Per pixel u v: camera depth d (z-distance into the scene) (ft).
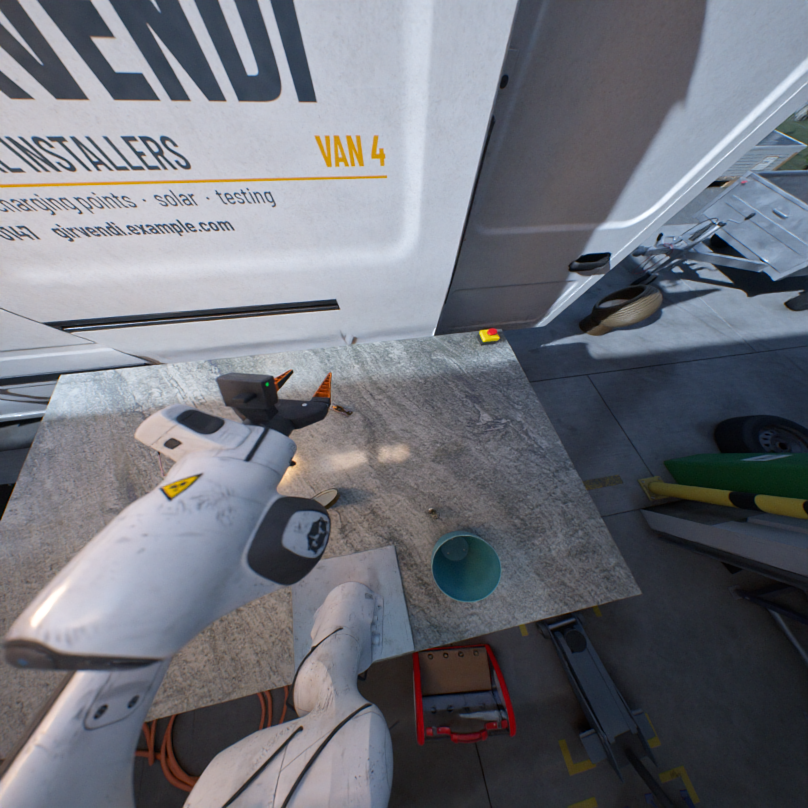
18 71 0.924
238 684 1.742
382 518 2.250
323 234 1.708
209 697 1.708
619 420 5.705
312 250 1.810
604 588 2.096
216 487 0.533
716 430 5.621
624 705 3.361
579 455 5.287
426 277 2.219
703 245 6.340
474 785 3.236
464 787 3.224
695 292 7.848
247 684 1.744
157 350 2.717
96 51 0.909
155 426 0.576
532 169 1.886
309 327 2.726
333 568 2.041
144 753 3.195
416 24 0.961
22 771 0.389
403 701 3.542
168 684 1.726
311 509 0.695
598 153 1.845
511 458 2.554
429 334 3.383
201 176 1.303
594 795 3.247
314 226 1.646
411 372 2.959
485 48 1.035
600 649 3.899
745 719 3.630
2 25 0.836
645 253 6.324
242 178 1.339
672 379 6.295
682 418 5.808
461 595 1.774
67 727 0.431
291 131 1.194
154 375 2.776
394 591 1.993
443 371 2.987
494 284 3.200
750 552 3.366
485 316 4.034
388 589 1.996
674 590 4.294
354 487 2.356
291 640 1.857
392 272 2.102
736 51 1.417
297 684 1.252
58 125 1.062
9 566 1.970
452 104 1.180
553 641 3.781
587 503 2.394
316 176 1.383
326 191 1.461
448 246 1.942
